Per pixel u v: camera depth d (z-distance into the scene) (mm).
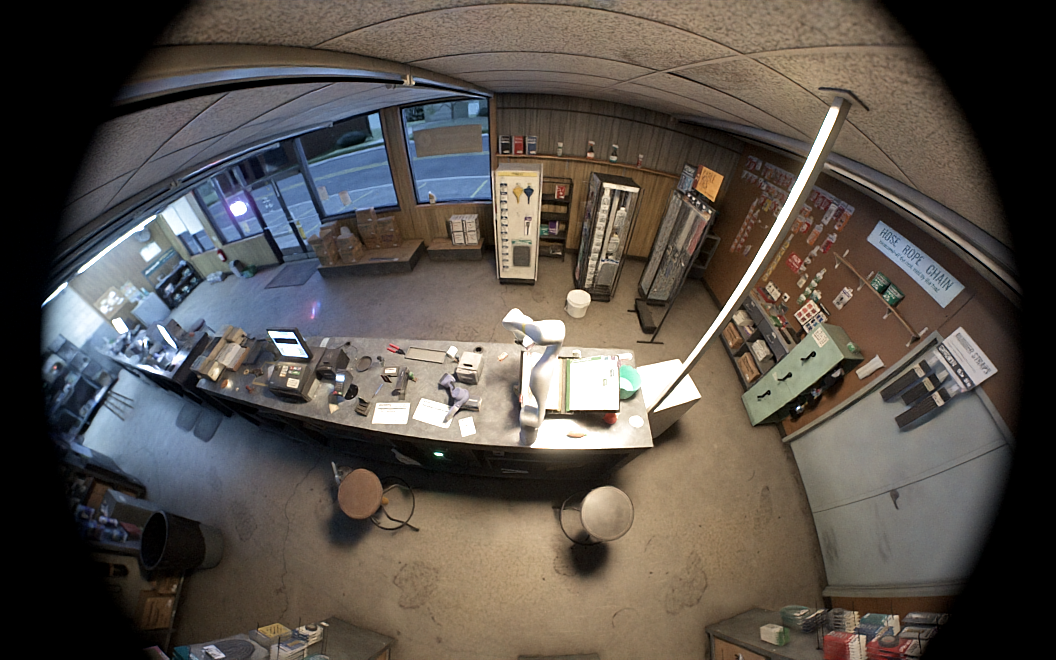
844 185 1277
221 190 2706
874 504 994
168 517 745
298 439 2031
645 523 1850
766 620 945
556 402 1391
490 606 1409
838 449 1540
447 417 1349
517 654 1165
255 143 1301
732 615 1211
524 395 1268
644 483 2084
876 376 1183
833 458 1576
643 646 1168
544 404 1065
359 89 925
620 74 900
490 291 3700
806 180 393
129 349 1263
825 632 508
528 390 1268
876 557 782
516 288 3764
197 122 300
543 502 1983
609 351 1770
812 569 1279
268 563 1239
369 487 1347
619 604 1419
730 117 1176
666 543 1721
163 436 1591
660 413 1691
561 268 4165
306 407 1348
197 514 1232
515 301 3574
